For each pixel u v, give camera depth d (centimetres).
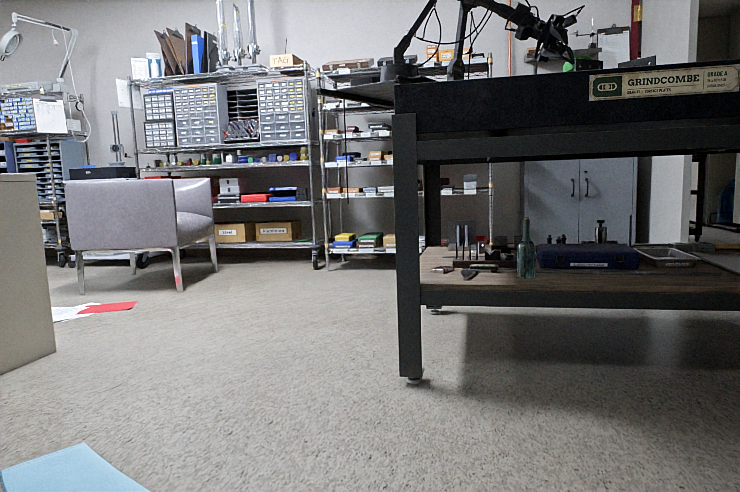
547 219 364.7
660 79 138.9
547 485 110.3
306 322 243.1
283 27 432.2
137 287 341.7
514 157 236.4
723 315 229.6
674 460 117.9
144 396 164.7
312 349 204.2
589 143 144.6
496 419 140.7
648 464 116.7
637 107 141.1
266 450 128.9
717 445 123.6
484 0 175.3
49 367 194.7
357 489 111.4
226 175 461.5
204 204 374.7
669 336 204.0
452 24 403.1
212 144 395.8
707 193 562.1
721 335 202.9
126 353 207.7
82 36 473.5
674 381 161.2
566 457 120.8
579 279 159.2
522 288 154.7
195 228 345.5
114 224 315.1
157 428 142.7
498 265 183.6
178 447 132.0
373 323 237.3
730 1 574.8
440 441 130.2
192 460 125.5
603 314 238.2
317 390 164.4
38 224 204.9
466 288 158.3
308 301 284.8
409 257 159.5
